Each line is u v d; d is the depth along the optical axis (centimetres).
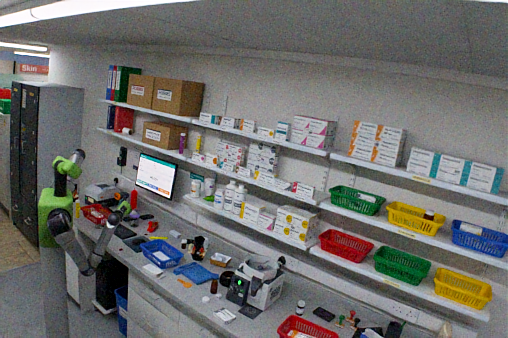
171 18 138.4
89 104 342.0
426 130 158.0
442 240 140.2
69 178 211.4
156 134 245.1
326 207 169.6
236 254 234.4
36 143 319.9
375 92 171.6
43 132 322.5
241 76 222.0
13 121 360.2
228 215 208.6
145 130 251.6
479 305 131.0
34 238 346.8
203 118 216.8
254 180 194.9
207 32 166.0
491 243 127.2
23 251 345.4
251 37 162.9
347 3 80.7
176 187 268.6
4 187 401.1
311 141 178.1
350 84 179.3
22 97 342.2
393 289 173.1
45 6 112.3
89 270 183.7
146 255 213.0
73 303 282.5
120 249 216.5
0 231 375.2
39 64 811.5
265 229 194.0
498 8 58.8
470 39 86.8
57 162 180.4
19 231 385.6
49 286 188.4
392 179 170.1
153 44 260.7
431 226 155.0
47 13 114.0
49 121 324.9
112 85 275.4
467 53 102.6
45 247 179.9
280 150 209.1
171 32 181.4
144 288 201.2
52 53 393.6
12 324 239.5
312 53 185.3
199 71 244.0
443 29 84.1
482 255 127.8
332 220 192.1
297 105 199.6
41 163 328.2
